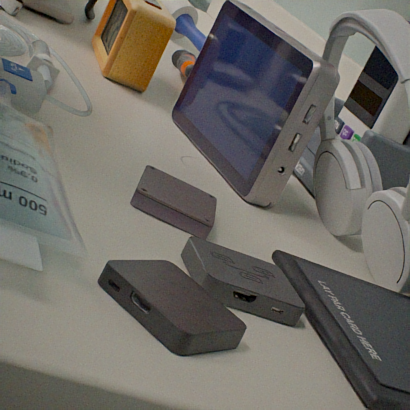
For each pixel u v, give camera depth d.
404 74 0.616
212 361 0.459
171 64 1.132
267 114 0.740
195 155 0.799
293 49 0.733
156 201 0.605
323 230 0.772
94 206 0.577
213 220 0.618
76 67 0.888
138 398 0.402
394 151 0.852
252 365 0.476
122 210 0.593
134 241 0.555
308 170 0.870
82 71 0.885
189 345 0.448
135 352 0.431
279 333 0.531
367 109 0.881
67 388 0.391
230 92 0.795
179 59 1.067
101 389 0.396
